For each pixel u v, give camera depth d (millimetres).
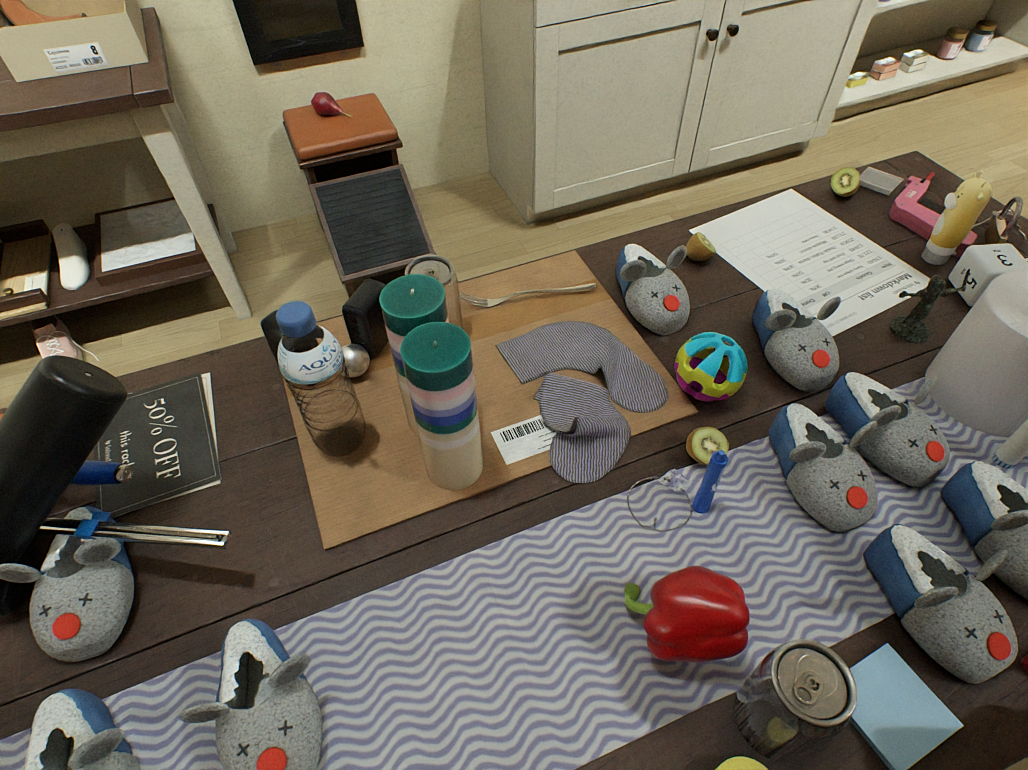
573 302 917
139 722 580
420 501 713
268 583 660
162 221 2012
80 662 615
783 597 642
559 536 687
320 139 1958
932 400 797
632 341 865
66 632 591
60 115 1450
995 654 565
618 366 832
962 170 2531
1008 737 564
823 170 2555
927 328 869
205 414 799
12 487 572
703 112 2231
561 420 779
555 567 664
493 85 2244
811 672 494
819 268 960
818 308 905
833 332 875
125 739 572
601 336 863
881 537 629
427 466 708
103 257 1901
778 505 707
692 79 2118
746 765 532
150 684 600
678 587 559
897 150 2634
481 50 2247
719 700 583
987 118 2773
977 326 721
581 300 919
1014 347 686
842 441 697
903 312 898
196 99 2014
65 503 725
